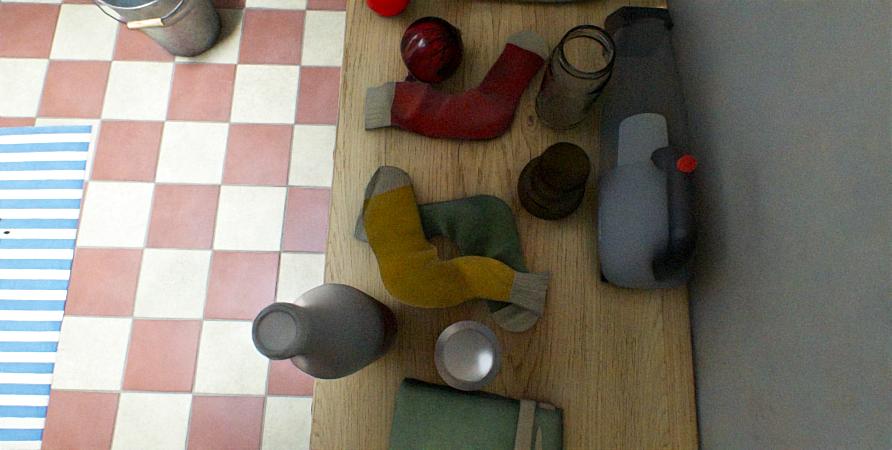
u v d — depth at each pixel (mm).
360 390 523
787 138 397
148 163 1358
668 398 521
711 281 508
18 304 1271
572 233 559
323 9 1461
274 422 1216
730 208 476
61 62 1423
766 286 418
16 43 1436
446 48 529
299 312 264
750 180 445
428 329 536
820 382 354
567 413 518
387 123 570
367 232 521
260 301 1279
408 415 505
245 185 1348
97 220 1324
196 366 1247
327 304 331
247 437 1209
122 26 1448
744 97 459
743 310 450
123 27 1447
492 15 618
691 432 514
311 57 1427
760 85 435
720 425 483
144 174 1352
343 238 558
